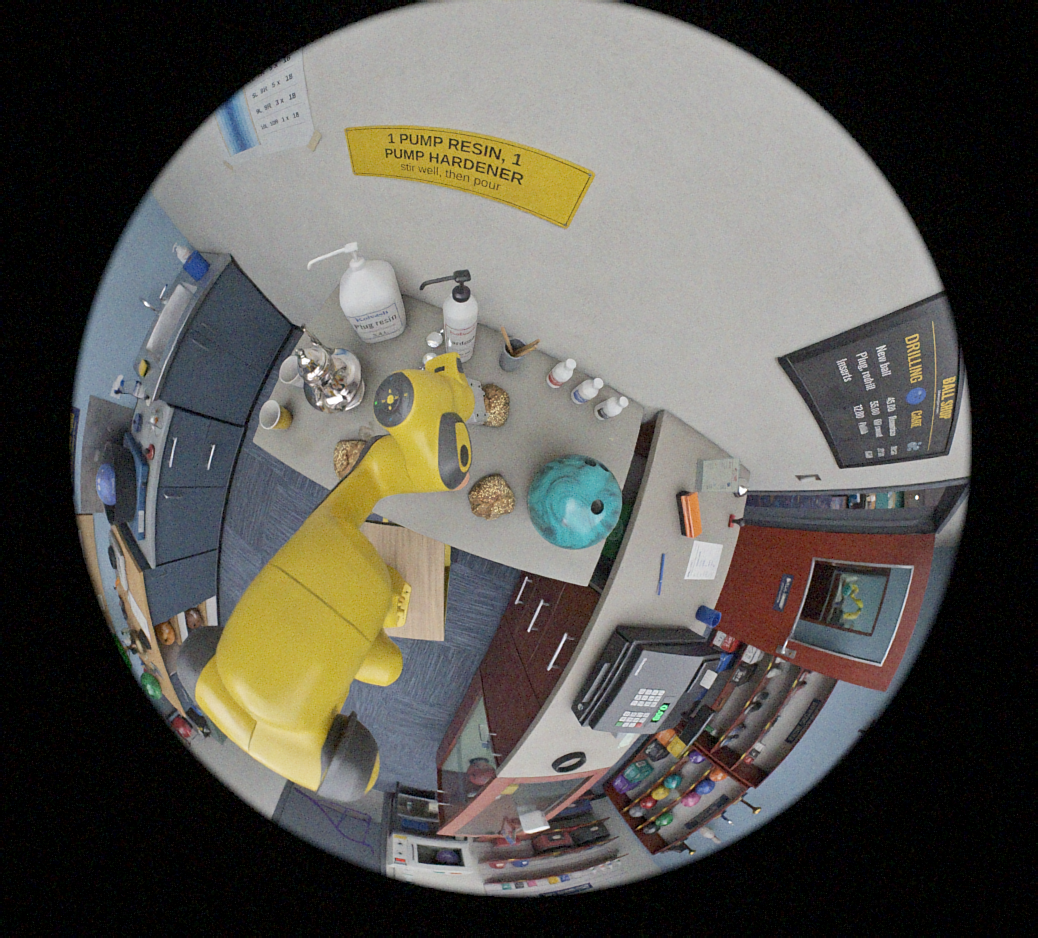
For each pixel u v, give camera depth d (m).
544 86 0.111
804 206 0.098
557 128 0.174
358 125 0.158
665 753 1.243
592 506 0.520
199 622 0.639
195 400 0.645
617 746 0.585
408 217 0.390
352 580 0.148
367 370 0.623
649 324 0.483
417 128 0.185
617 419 0.774
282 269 0.637
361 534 0.195
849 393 0.263
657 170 0.187
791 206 0.114
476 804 0.399
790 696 0.664
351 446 0.564
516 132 0.191
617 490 0.513
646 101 0.096
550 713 0.562
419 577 0.690
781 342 0.320
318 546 0.148
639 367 0.642
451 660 1.346
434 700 1.258
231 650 0.057
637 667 0.508
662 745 1.341
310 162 0.211
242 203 0.253
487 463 0.670
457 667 1.346
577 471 0.503
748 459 0.798
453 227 0.404
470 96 0.134
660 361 0.579
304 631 0.099
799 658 0.699
